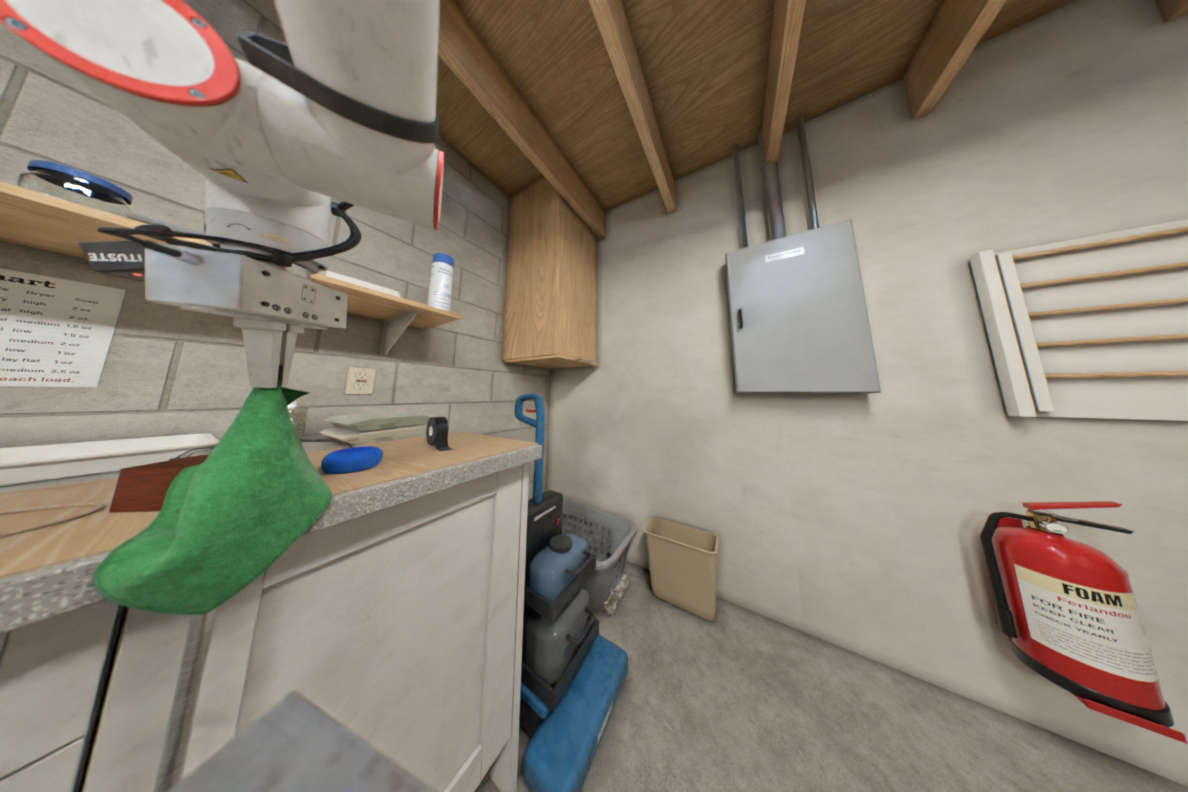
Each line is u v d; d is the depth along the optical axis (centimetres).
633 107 80.0
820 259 83.6
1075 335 61.5
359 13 12.5
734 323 95.2
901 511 74.0
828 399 85.8
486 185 125.0
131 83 12.9
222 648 23.1
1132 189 60.9
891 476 75.9
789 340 85.4
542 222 121.1
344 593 30.8
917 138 82.1
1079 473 60.0
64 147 44.6
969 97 77.1
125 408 47.4
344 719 30.0
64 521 21.7
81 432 44.1
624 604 92.2
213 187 21.3
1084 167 64.8
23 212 33.6
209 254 19.7
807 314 83.6
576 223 128.8
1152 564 54.2
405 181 20.0
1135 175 60.9
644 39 76.9
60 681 17.6
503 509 50.9
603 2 58.6
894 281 80.8
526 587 61.9
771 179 98.0
